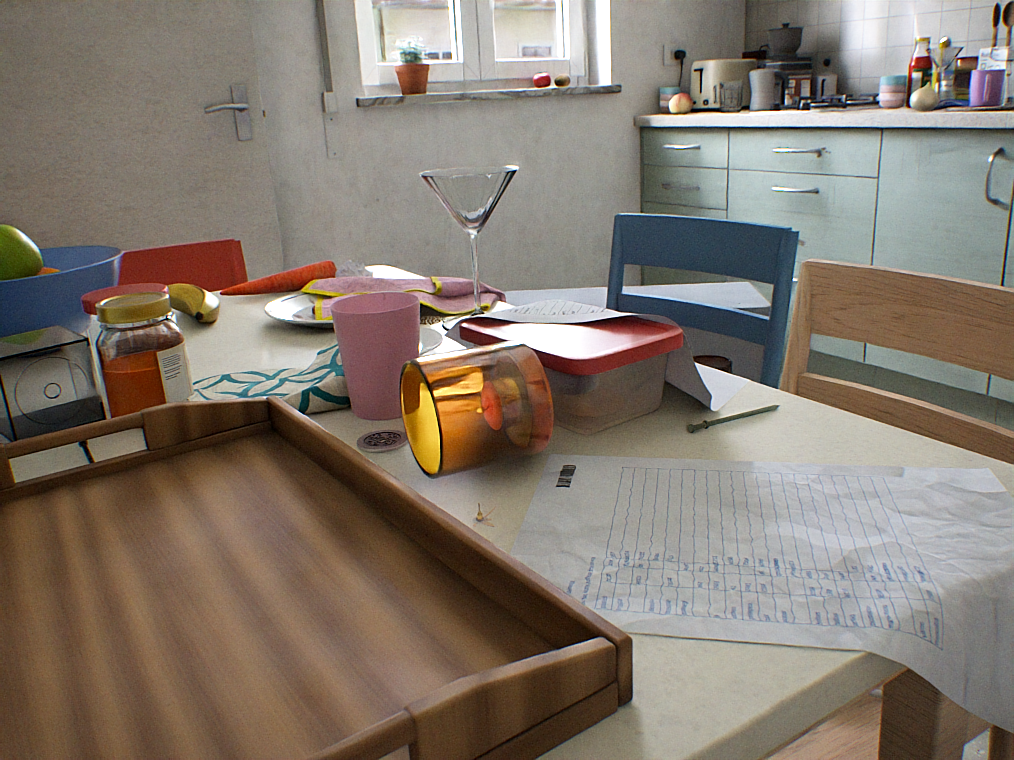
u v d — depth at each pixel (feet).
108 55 7.022
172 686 1.233
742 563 1.518
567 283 10.736
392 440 2.146
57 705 1.202
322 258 8.918
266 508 1.778
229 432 2.148
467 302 3.543
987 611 1.391
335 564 1.545
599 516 1.717
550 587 1.281
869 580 1.439
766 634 1.316
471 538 1.438
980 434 2.861
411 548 1.586
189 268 4.780
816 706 1.220
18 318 2.946
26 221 6.972
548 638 1.286
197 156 7.625
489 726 1.030
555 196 10.313
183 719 1.163
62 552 1.638
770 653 1.274
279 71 8.209
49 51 6.772
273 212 8.145
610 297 5.050
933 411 3.016
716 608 1.391
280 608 1.416
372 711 1.162
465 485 1.894
